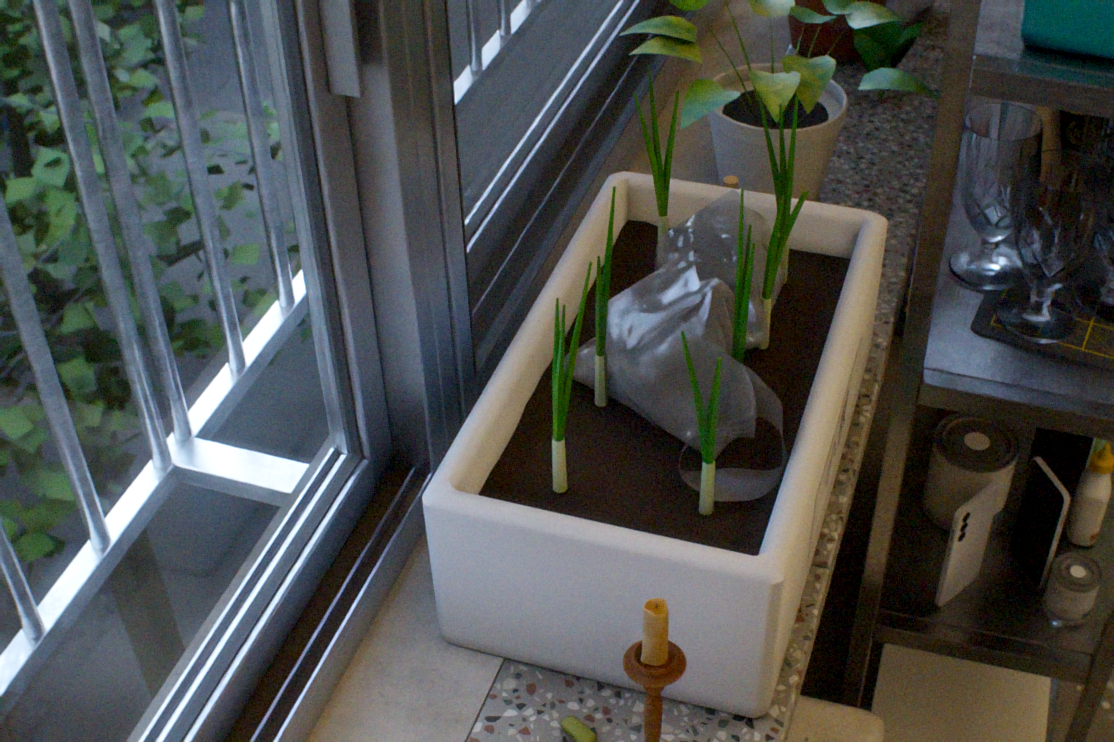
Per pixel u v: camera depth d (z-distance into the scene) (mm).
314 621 1075
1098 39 1190
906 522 1801
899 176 1599
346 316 1045
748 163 1471
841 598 2357
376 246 1049
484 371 1248
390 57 943
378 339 1109
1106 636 1565
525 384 1118
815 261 1271
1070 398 1406
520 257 1437
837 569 2408
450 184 1084
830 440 1079
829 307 1225
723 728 1028
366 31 932
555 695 1056
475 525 992
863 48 1682
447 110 1049
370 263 1062
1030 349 1466
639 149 1646
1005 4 1293
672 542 956
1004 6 1289
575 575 991
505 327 1280
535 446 1098
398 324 1092
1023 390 1417
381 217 1030
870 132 1676
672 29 1450
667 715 1039
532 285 1335
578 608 1013
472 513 988
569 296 1192
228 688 964
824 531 1178
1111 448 1894
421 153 1028
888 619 1680
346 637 1065
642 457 1082
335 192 982
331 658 1044
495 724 1036
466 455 1029
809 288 1242
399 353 1111
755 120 1486
